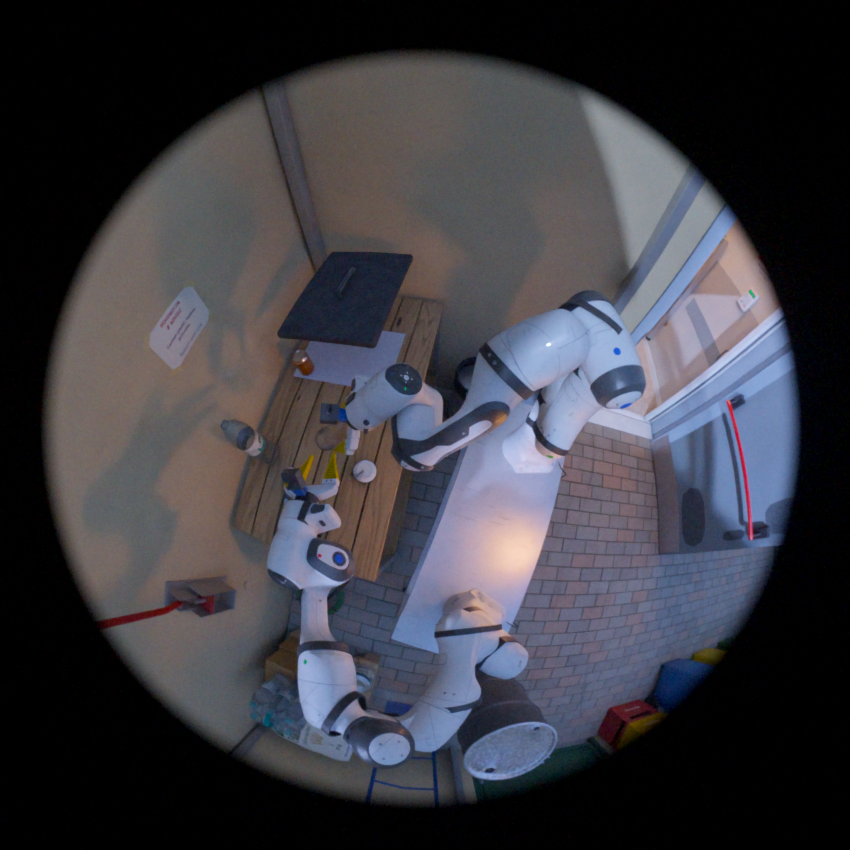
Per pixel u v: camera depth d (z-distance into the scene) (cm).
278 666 90.0
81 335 20.9
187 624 54.6
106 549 29.5
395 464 95.3
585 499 171.9
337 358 111.2
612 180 44.5
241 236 59.7
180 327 50.9
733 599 113.9
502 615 78.6
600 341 34.7
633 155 32.5
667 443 161.6
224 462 82.8
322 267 91.8
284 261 87.4
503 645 45.3
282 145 47.2
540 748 54.9
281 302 95.9
